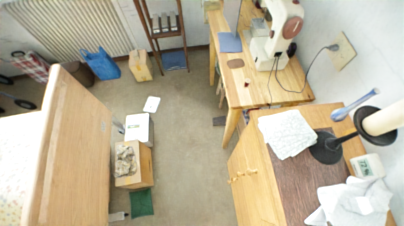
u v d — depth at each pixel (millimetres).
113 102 1599
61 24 1233
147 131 1323
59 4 1093
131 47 1551
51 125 660
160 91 1629
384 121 310
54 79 703
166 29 1242
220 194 1321
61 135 713
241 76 748
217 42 819
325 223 447
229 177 1361
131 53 1510
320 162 504
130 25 1423
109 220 997
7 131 805
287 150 493
